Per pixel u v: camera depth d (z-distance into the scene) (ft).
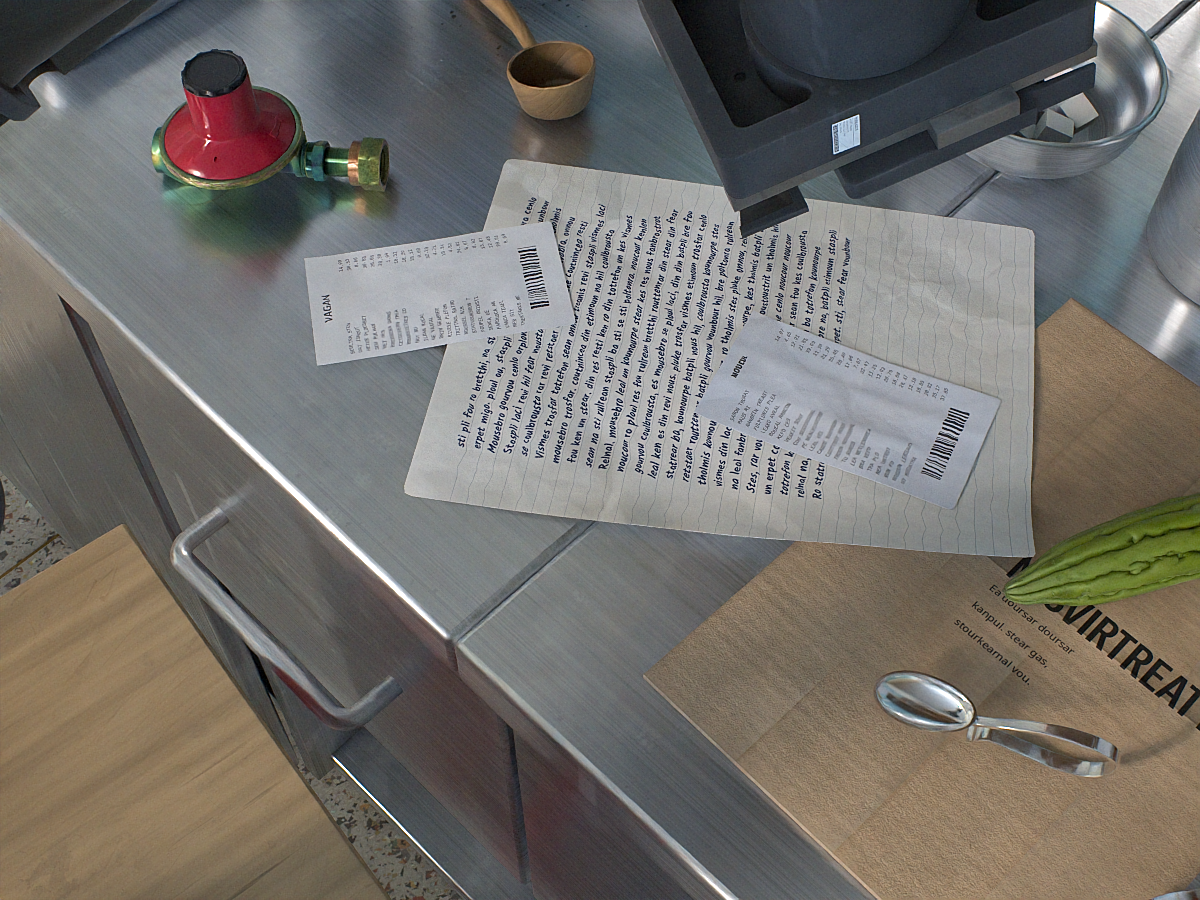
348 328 2.351
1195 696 1.976
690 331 2.347
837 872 1.856
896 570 2.088
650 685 2.003
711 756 1.945
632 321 2.358
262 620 3.157
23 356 3.353
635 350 2.324
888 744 1.939
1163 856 1.851
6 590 5.434
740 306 2.376
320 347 2.328
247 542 2.765
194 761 1.909
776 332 2.344
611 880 2.315
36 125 2.619
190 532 2.728
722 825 1.891
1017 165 2.399
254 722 1.940
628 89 2.667
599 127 2.611
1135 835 1.867
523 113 2.632
